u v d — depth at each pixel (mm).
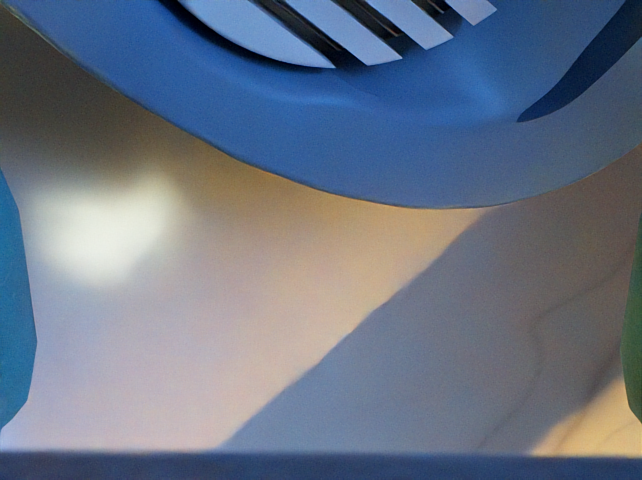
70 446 269
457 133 217
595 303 298
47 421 264
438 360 291
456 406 299
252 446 285
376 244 269
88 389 263
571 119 224
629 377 106
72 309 253
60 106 231
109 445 272
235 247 258
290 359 276
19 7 183
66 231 244
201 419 276
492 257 281
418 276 277
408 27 207
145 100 196
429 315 283
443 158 219
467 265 280
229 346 269
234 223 255
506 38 218
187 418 275
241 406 278
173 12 197
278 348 274
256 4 200
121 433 271
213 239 255
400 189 219
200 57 196
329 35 203
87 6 186
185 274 257
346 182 215
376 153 214
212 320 265
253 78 201
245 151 206
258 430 283
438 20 217
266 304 267
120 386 265
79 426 267
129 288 254
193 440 279
